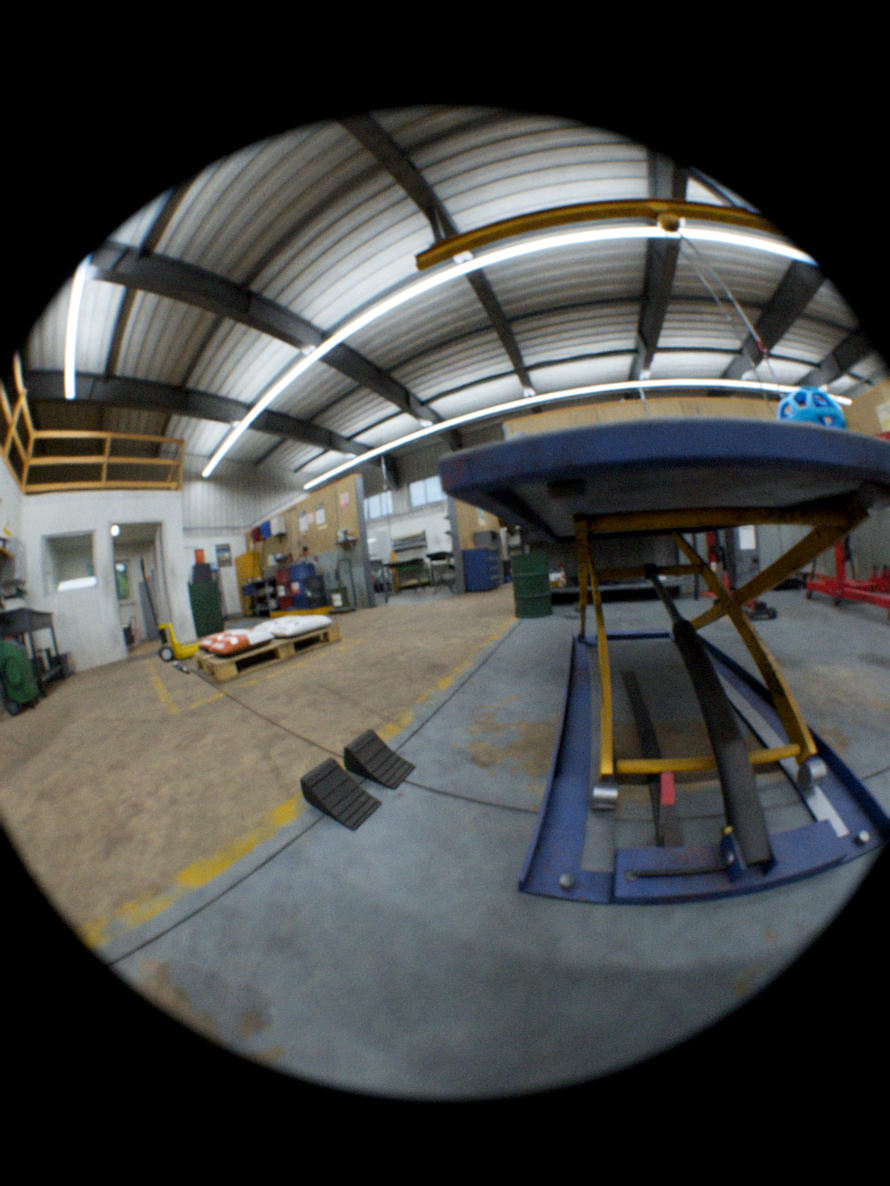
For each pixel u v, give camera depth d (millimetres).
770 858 119
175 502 3065
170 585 3082
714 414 1998
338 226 1143
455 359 4390
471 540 5991
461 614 3156
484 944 212
